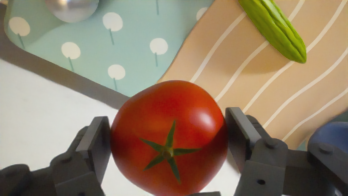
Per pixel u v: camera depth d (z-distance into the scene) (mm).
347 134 447
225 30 375
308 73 421
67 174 91
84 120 407
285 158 93
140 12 357
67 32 369
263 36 382
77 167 95
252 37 383
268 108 458
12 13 352
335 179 84
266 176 77
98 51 387
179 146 120
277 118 473
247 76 419
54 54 387
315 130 440
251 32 378
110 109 461
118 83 420
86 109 428
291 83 431
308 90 440
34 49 382
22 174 93
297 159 100
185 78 418
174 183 123
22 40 373
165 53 393
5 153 299
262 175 77
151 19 363
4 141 310
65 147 350
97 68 403
